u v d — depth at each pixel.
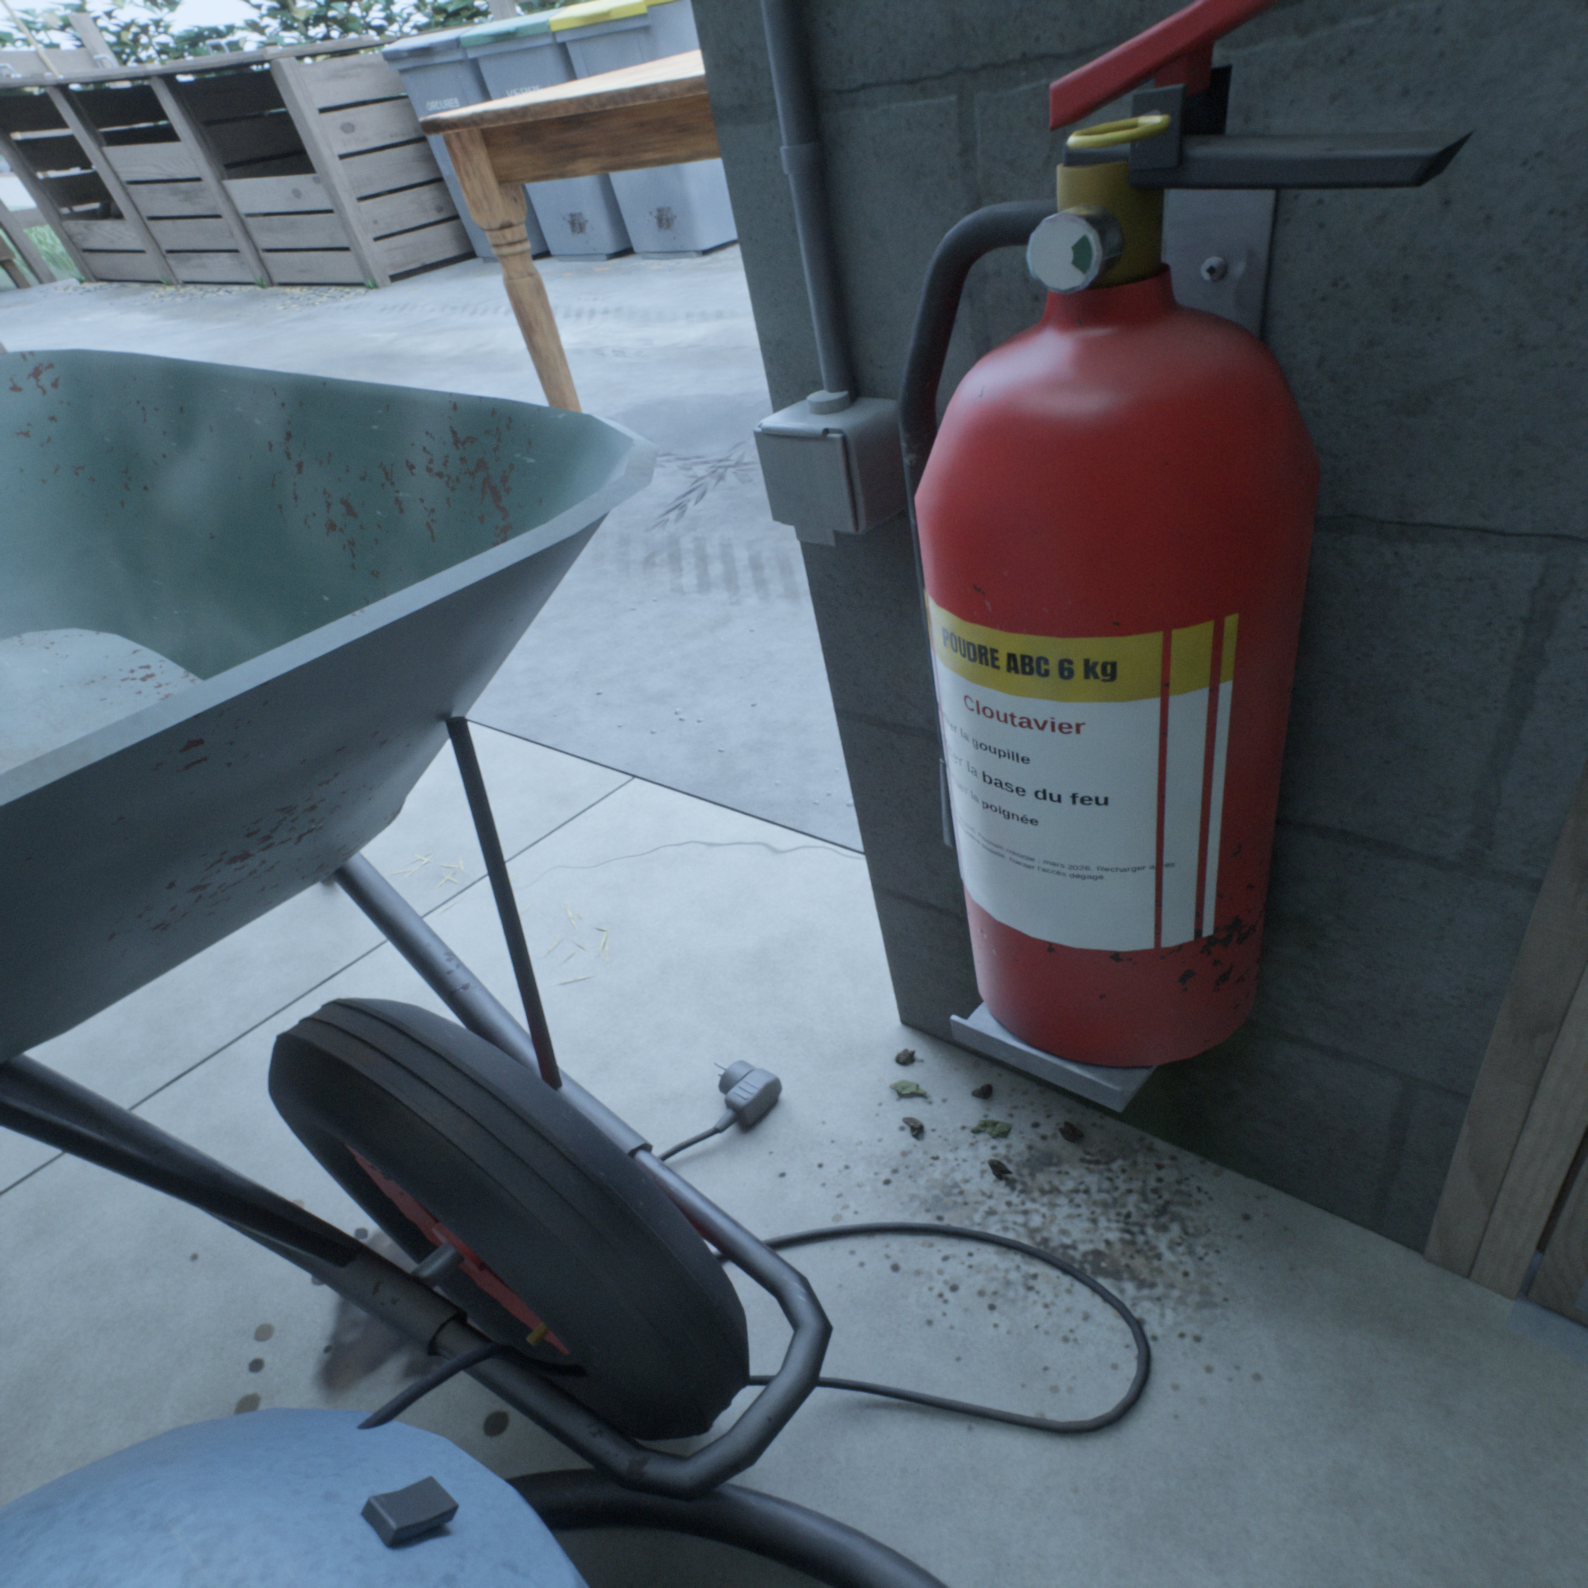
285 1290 0.932
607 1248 0.597
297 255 5.595
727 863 1.302
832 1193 0.921
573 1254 0.588
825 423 0.595
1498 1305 0.779
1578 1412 0.728
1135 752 0.473
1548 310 0.422
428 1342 0.669
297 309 5.179
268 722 0.499
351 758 0.622
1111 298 0.403
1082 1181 0.895
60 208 6.839
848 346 0.601
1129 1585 0.685
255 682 0.438
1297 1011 0.728
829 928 1.181
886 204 0.546
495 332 4.086
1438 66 0.403
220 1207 0.643
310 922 1.337
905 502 0.637
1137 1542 0.699
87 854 0.496
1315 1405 0.744
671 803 1.424
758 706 1.593
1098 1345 0.792
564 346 3.724
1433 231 0.427
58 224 6.808
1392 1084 0.719
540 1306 0.599
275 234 5.595
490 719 1.687
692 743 1.538
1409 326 0.449
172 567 1.026
